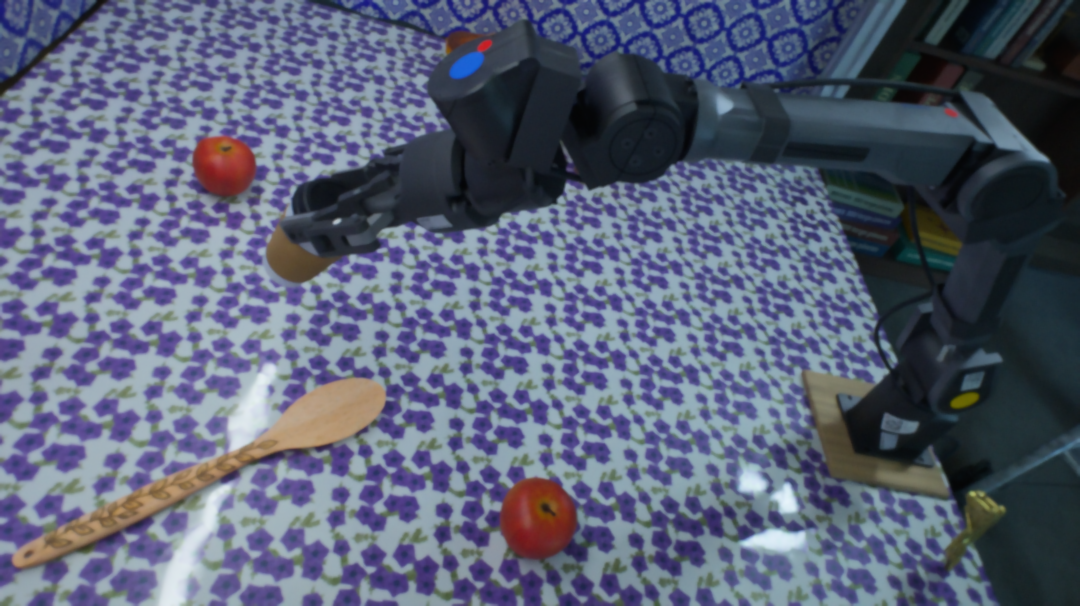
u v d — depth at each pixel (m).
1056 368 2.296
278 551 0.556
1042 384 2.217
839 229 1.111
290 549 0.560
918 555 0.722
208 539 0.549
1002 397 2.120
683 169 1.108
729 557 0.661
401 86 1.053
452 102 0.413
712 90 0.450
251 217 0.791
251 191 0.819
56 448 0.565
